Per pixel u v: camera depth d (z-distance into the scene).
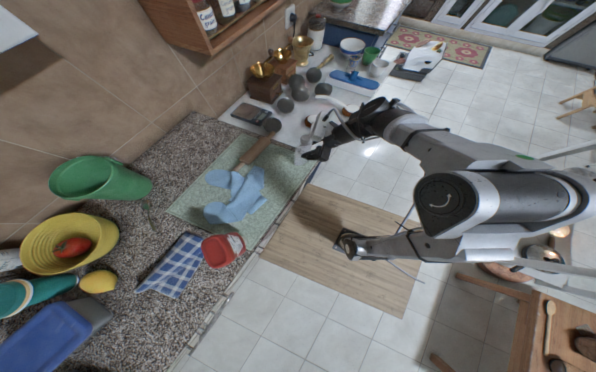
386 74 0.907
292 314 1.138
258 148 0.553
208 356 1.059
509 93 1.867
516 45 2.076
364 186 1.469
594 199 0.114
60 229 0.459
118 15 0.367
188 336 0.411
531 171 0.135
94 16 0.342
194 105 0.658
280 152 0.591
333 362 1.051
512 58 2.075
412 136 0.204
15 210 0.411
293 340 1.089
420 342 1.087
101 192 0.400
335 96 0.849
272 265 1.244
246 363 1.047
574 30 1.823
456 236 0.146
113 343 0.405
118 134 0.499
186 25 0.386
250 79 0.750
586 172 1.047
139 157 0.587
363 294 0.444
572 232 1.213
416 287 1.197
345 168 1.530
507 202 0.116
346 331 1.106
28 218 0.440
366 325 1.118
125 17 0.377
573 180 0.120
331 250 0.482
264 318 1.130
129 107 0.483
